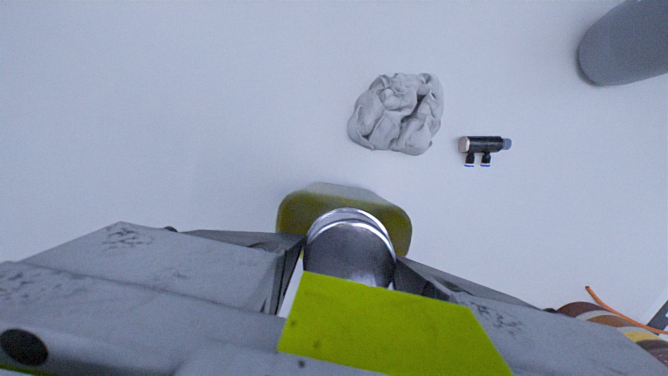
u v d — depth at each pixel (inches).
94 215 11.08
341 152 10.89
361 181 11.02
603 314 10.56
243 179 10.97
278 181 10.99
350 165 10.95
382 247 3.80
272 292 2.61
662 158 11.01
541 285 11.55
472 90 10.67
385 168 10.97
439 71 10.58
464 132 10.84
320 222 4.23
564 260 11.44
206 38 10.39
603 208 11.22
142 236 2.27
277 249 2.92
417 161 10.95
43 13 10.26
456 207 11.17
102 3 10.23
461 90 10.67
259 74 10.54
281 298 3.40
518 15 10.39
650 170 11.06
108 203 11.04
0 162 10.83
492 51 10.52
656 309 11.69
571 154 10.97
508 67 10.59
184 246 2.25
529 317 2.28
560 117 10.81
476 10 10.36
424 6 10.32
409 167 10.97
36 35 10.34
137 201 11.04
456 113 10.76
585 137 10.90
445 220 11.22
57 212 11.06
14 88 10.54
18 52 10.40
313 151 10.87
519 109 10.76
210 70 10.51
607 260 11.45
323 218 4.36
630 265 11.48
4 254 11.23
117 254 1.97
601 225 11.29
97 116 10.67
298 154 10.88
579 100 10.74
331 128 10.78
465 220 11.23
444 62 10.55
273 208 11.11
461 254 11.38
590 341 2.13
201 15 10.30
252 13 10.30
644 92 10.73
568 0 10.35
